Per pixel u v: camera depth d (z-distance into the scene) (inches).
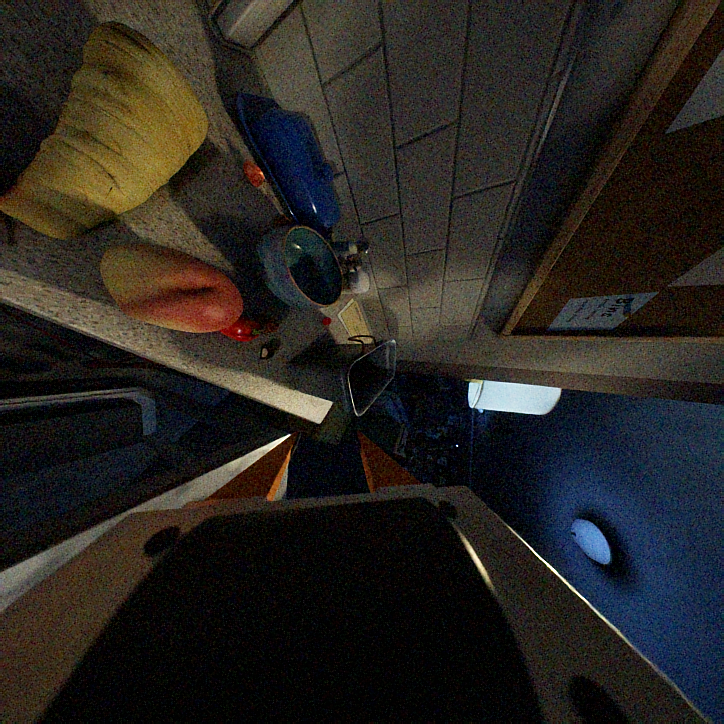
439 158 8.76
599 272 10.89
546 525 73.54
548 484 76.90
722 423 33.58
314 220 10.28
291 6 6.56
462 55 6.47
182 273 4.79
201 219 6.92
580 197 8.39
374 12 6.25
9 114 3.88
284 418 58.13
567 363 18.79
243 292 8.71
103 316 5.35
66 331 22.71
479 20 5.91
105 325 5.40
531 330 16.00
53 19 4.11
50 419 17.83
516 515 97.04
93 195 4.32
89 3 4.42
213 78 6.56
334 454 93.35
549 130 7.42
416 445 78.28
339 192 11.10
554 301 13.18
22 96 3.96
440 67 6.77
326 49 7.10
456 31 6.15
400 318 19.54
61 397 20.40
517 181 8.70
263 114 7.29
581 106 6.80
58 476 23.92
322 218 10.18
